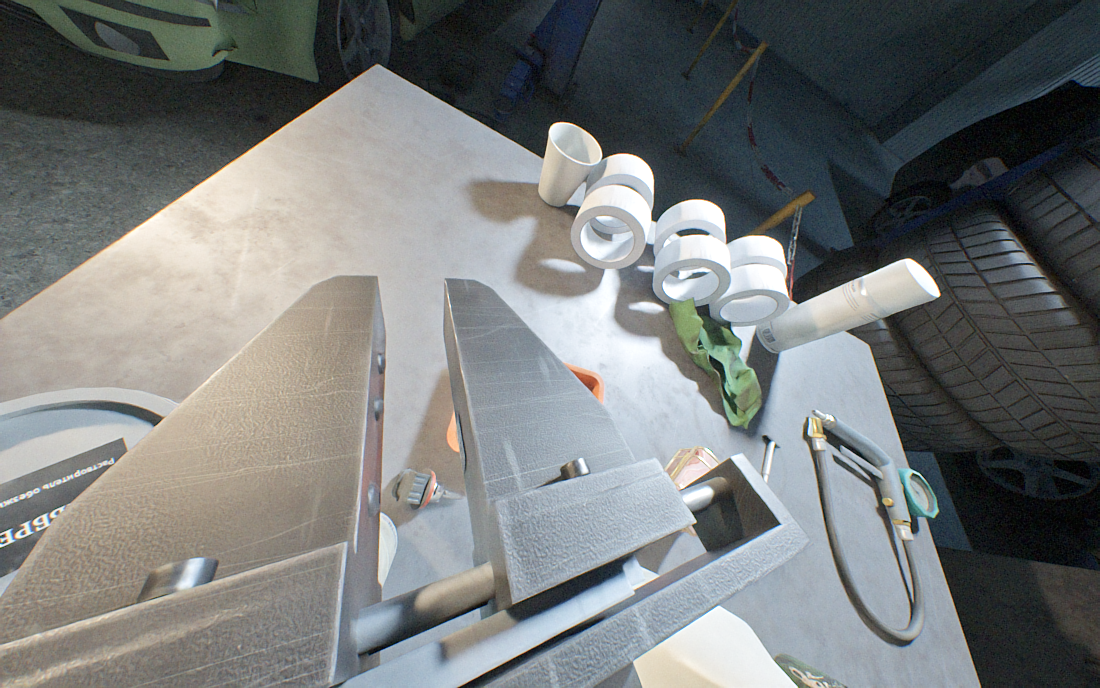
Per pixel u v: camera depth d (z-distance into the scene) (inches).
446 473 10.99
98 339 9.07
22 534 4.44
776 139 145.95
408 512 10.12
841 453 19.58
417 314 12.97
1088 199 24.72
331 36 42.94
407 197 15.20
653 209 81.67
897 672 14.55
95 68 43.22
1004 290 27.23
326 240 12.81
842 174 163.79
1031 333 26.04
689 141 98.15
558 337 15.15
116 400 5.26
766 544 2.27
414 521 10.09
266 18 35.26
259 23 34.99
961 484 82.87
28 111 38.14
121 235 36.53
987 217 30.35
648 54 128.33
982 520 79.58
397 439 10.85
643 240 15.48
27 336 8.56
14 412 4.82
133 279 9.94
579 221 15.86
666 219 18.60
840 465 19.07
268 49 37.52
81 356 8.79
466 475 2.81
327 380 2.34
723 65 164.13
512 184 18.40
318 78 44.12
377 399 2.68
